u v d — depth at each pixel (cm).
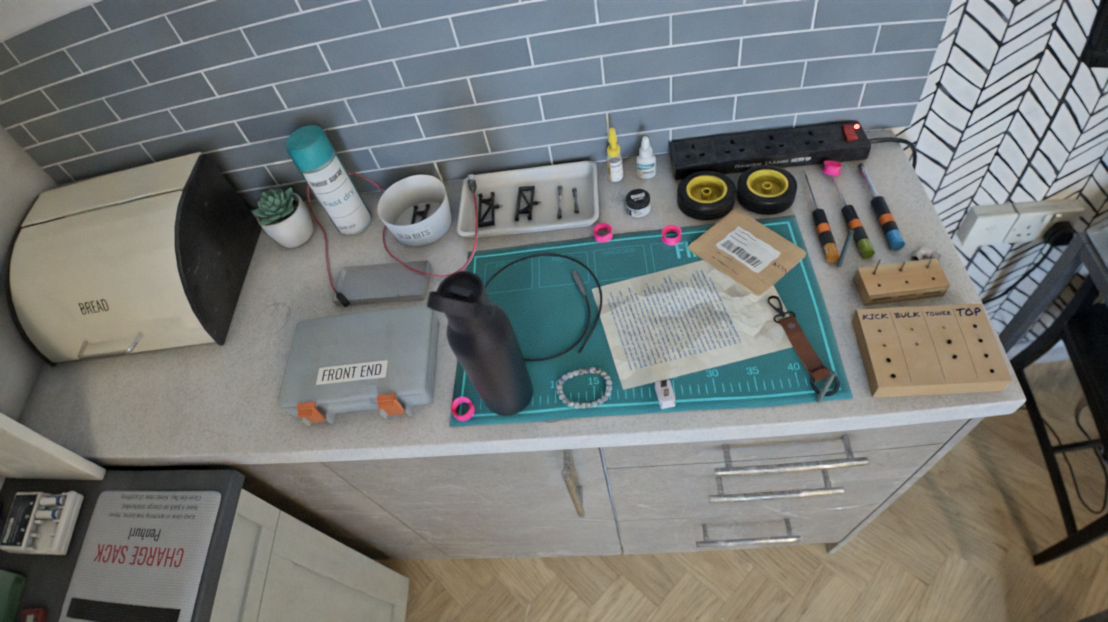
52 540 76.4
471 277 58.9
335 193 91.8
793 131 90.1
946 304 71.7
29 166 96.3
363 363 78.3
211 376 87.6
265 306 93.8
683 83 85.7
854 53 80.1
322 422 79.2
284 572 92.8
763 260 80.1
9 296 88.0
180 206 84.0
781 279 78.3
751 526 113.8
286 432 79.3
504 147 96.2
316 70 84.4
